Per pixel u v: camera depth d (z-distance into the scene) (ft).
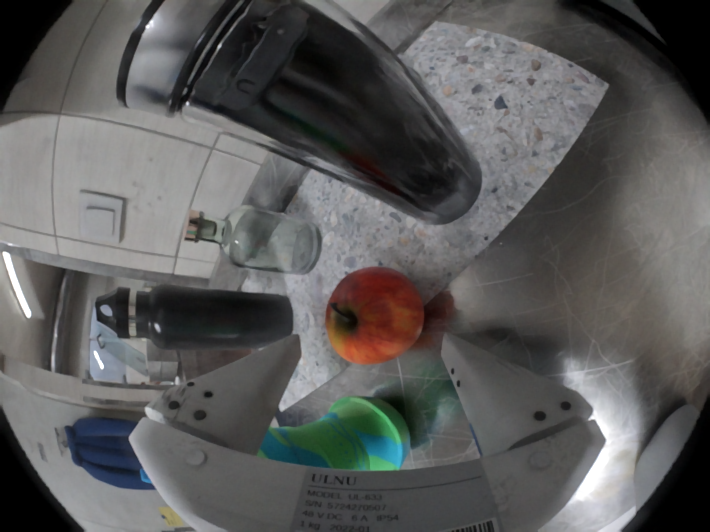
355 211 0.835
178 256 1.151
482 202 0.541
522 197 0.470
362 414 0.536
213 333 0.739
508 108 0.491
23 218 0.307
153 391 2.704
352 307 0.506
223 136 0.848
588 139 0.340
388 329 0.475
